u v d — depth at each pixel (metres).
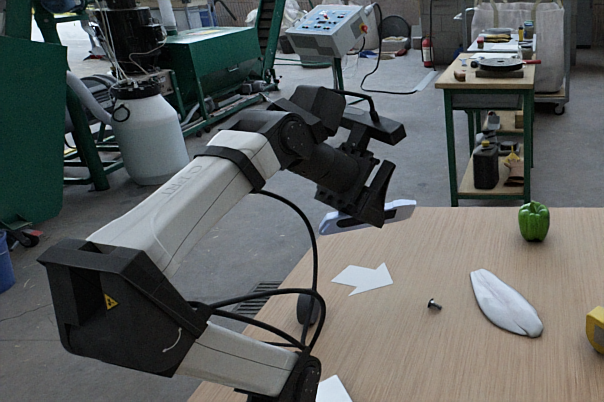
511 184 3.216
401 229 1.360
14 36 2.944
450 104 2.902
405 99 5.866
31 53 2.819
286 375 0.664
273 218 3.177
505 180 3.282
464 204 3.372
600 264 1.209
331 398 0.816
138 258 0.446
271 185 3.635
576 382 0.872
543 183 3.695
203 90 4.898
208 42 4.737
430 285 1.128
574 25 7.545
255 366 0.621
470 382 0.871
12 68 2.748
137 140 3.473
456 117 5.214
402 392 0.850
